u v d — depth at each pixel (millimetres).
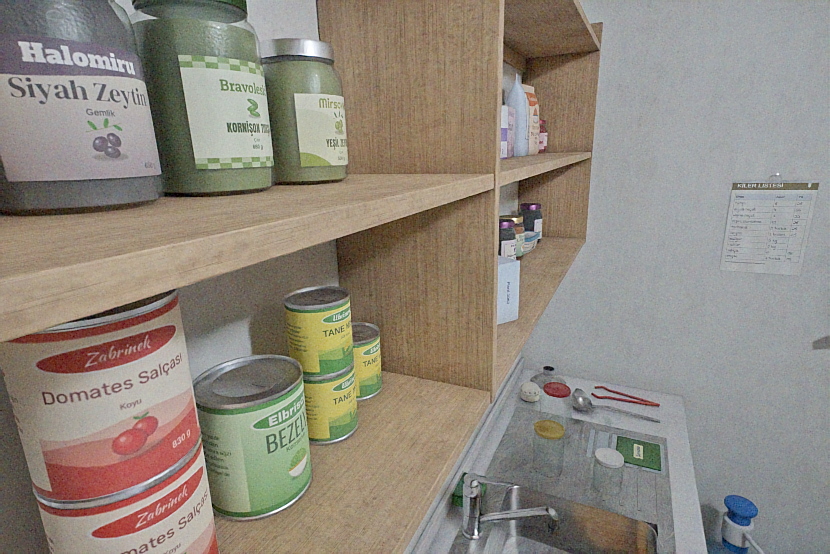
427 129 580
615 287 1767
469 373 642
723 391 1702
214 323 499
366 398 623
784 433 1656
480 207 576
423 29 551
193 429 340
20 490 355
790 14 1382
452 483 1262
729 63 1464
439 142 577
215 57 338
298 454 445
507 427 1583
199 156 349
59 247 177
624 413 1654
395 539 403
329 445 532
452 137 569
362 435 548
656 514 1210
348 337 524
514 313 887
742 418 1699
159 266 175
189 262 186
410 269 640
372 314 687
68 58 253
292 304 493
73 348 270
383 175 589
